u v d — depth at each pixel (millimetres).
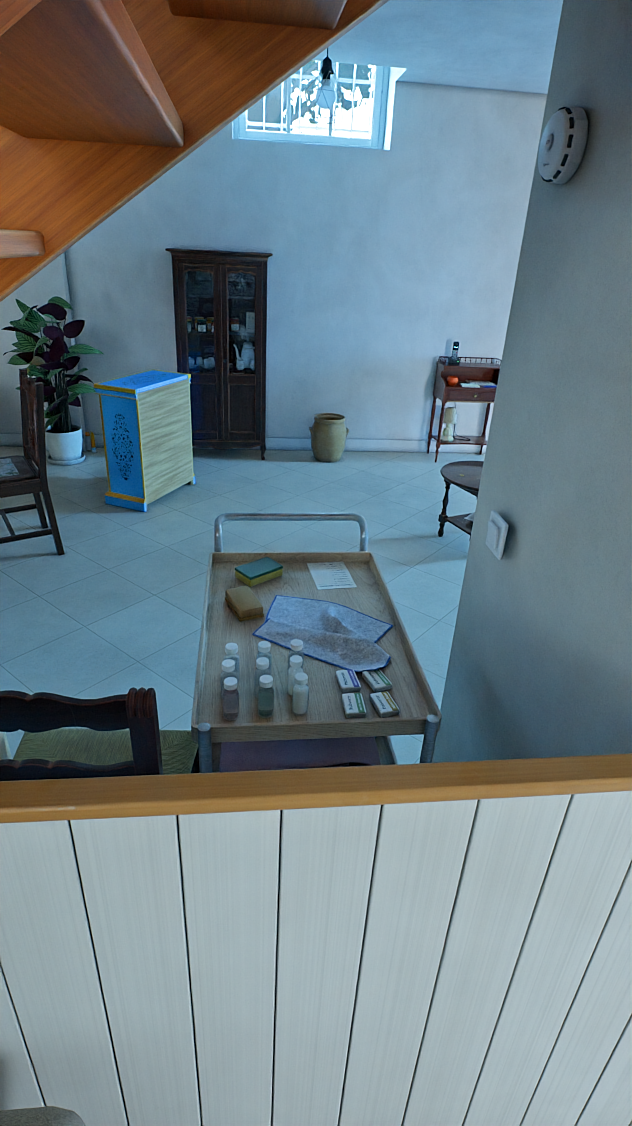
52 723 1036
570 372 1053
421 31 3361
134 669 2603
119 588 3196
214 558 1712
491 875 704
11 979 699
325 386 5293
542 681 1158
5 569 3317
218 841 632
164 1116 877
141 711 1022
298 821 631
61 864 623
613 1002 863
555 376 1104
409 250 4881
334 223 4740
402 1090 915
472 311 5140
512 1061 910
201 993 749
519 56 3686
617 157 914
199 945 706
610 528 940
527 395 1214
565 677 1075
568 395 1060
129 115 807
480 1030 859
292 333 5071
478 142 4596
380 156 4572
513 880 712
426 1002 811
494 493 1377
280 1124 924
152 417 3962
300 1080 870
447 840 668
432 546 3833
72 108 779
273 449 5480
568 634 1064
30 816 584
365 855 665
